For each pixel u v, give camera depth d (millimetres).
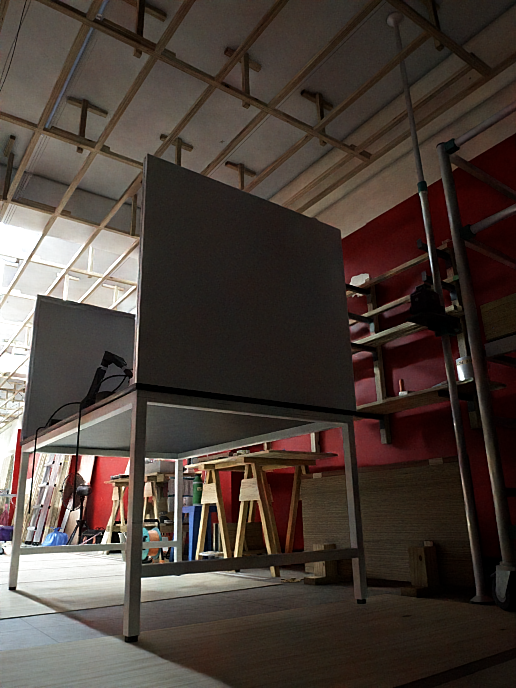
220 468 3904
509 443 2724
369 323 3612
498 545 2681
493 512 2733
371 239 3810
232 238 2207
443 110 3151
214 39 3096
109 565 4239
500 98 3095
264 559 1894
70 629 1765
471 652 1319
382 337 3341
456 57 3191
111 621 1897
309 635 1583
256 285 2215
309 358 2282
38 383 3193
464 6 2914
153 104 3581
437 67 3306
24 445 2974
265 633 1629
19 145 3926
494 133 3094
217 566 1778
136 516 1661
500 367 2835
